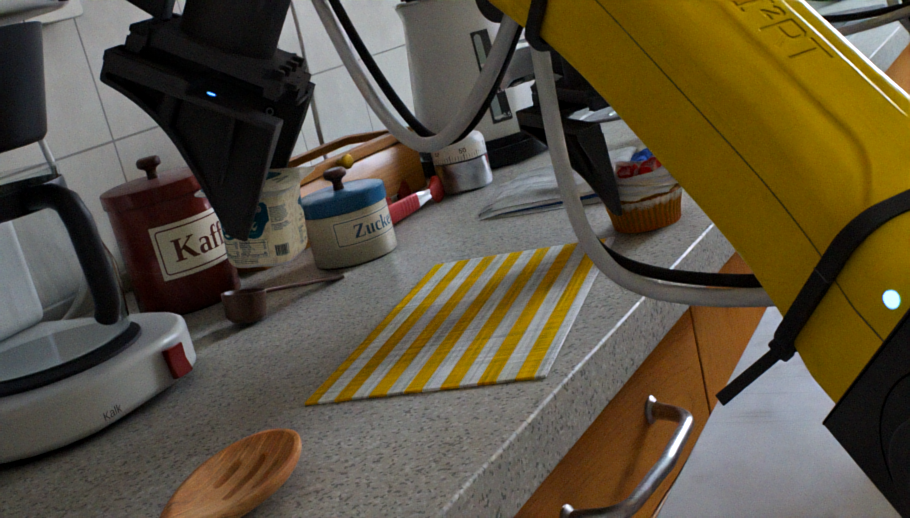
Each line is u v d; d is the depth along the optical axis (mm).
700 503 498
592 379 650
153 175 989
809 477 497
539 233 958
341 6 524
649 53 326
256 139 619
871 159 279
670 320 764
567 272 817
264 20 621
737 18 309
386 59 1562
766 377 611
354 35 522
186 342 790
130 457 666
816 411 558
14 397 705
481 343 709
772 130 292
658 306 747
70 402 693
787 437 538
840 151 283
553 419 604
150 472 635
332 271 1005
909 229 265
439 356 704
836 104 291
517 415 588
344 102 1471
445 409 620
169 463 641
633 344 706
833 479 491
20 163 1034
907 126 290
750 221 310
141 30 609
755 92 296
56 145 1070
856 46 1565
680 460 871
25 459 699
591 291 765
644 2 320
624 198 874
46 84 1065
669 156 334
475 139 1207
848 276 274
